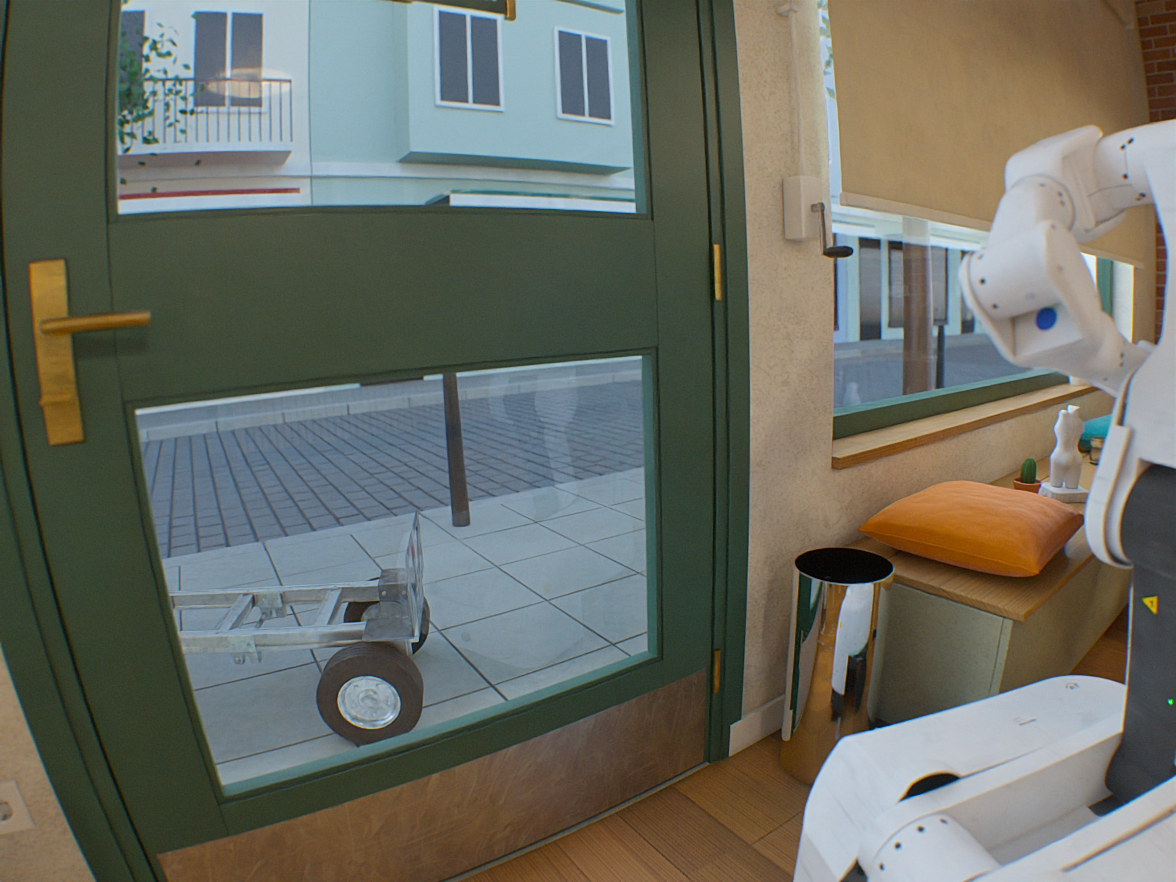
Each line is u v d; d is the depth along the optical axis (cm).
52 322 61.1
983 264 67.8
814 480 142.5
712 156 115.1
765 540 136.2
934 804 71.4
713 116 114.1
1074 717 82.5
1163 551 60.6
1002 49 168.3
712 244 117.7
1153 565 63.1
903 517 139.8
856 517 153.7
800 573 124.1
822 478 144.0
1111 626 172.1
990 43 163.6
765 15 118.5
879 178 136.5
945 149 151.5
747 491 129.7
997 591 119.6
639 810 124.6
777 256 127.4
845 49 126.4
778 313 129.4
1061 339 65.6
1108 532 69.0
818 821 84.4
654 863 109.7
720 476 126.0
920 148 144.9
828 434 143.1
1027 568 114.9
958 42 152.9
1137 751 70.8
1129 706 71.6
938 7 146.4
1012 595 117.0
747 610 136.4
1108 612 159.7
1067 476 170.2
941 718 88.6
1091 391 242.9
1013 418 200.1
